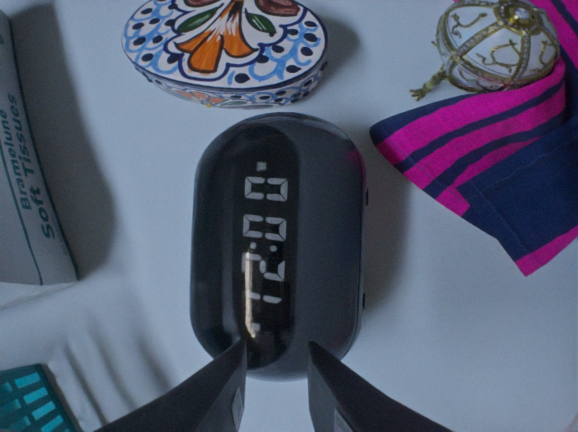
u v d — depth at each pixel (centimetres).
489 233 24.0
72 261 24.1
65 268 23.0
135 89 25.1
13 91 23.6
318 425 10.0
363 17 25.1
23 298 21.3
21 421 23.8
